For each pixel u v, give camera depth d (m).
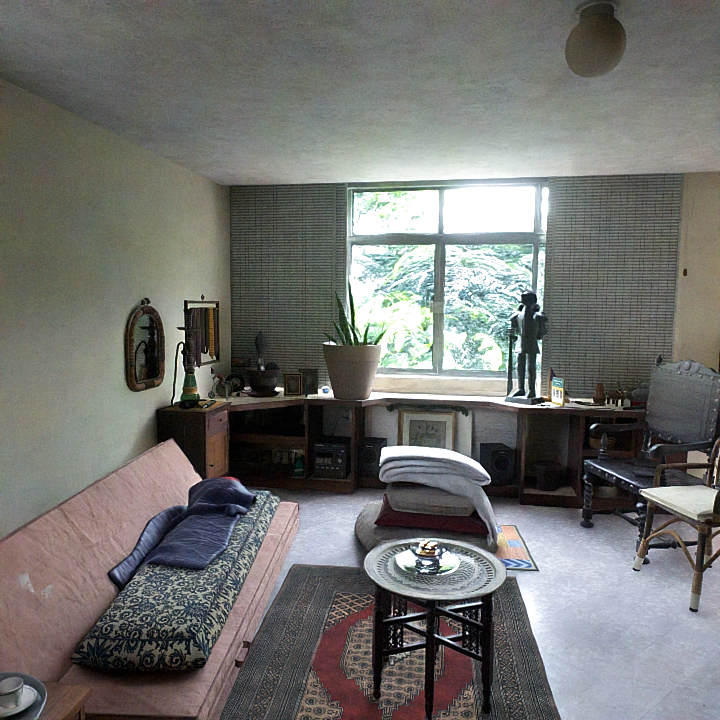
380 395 4.923
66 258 3.058
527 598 3.064
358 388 4.621
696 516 2.938
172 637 1.803
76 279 3.140
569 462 4.795
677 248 4.481
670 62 2.373
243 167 4.277
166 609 1.905
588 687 2.352
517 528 4.014
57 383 3.014
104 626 1.834
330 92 2.745
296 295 5.059
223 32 2.147
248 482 4.893
